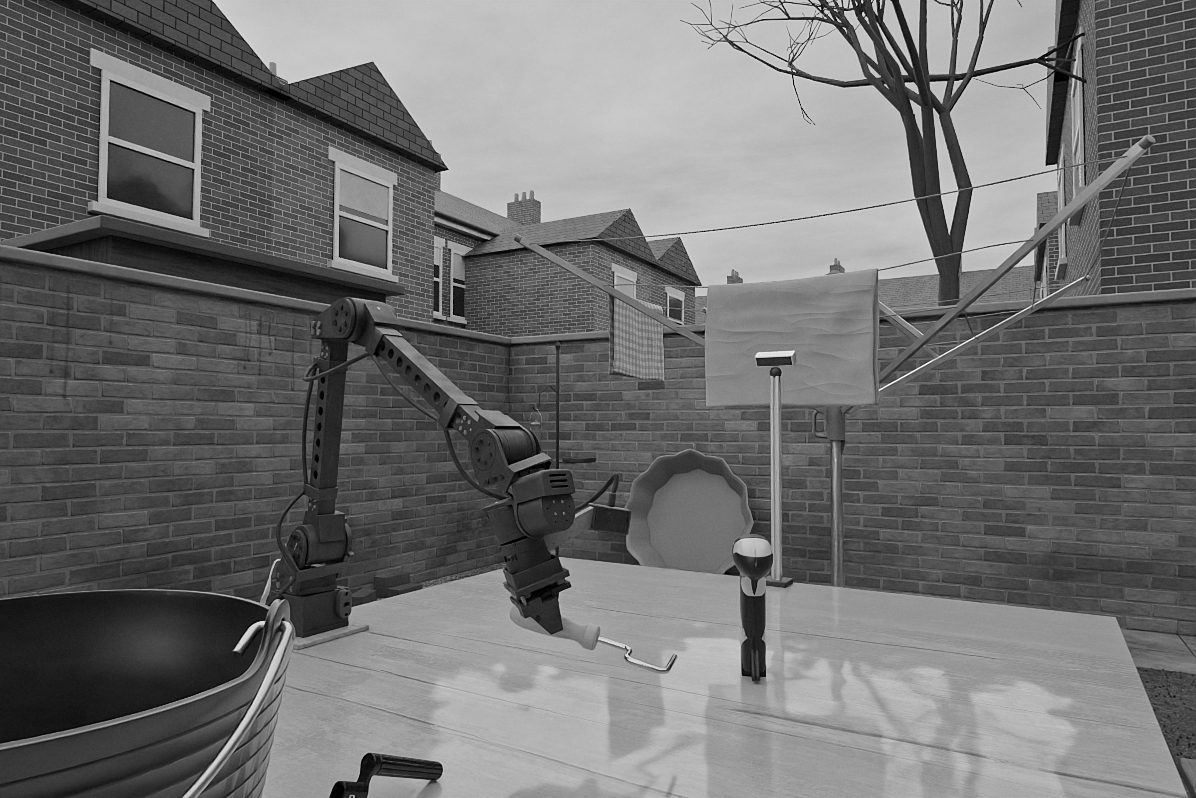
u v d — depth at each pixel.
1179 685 3.104
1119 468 4.026
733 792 0.728
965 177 6.192
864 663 1.133
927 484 4.494
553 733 0.869
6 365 3.055
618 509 0.939
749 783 0.747
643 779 0.755
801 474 4.871
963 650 1.201
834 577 2.582
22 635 0.556
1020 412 4.266
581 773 0.768
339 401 1.258
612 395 5.586
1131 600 3.981
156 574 3.571
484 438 0.942
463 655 1.167
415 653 1.177
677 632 1.303
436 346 5.321
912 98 5.986
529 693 1.000
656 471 5.225
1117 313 4.055
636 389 5.492
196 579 3.747
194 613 0.573
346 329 1.157
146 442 3.541
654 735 0.864
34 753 0.306
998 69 6.618
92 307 3.343
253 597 4.023
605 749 0.826
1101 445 4.069
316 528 1.249
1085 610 4.083
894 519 4.579
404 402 5.033
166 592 0.579
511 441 0.944
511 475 0.908
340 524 1.271
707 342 2.196
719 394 2.173
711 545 5.037
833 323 2.019
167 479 3.624
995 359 4.338
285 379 4.220
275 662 0.408
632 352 2.947
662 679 1.058
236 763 0.400
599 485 5.616
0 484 3.033
